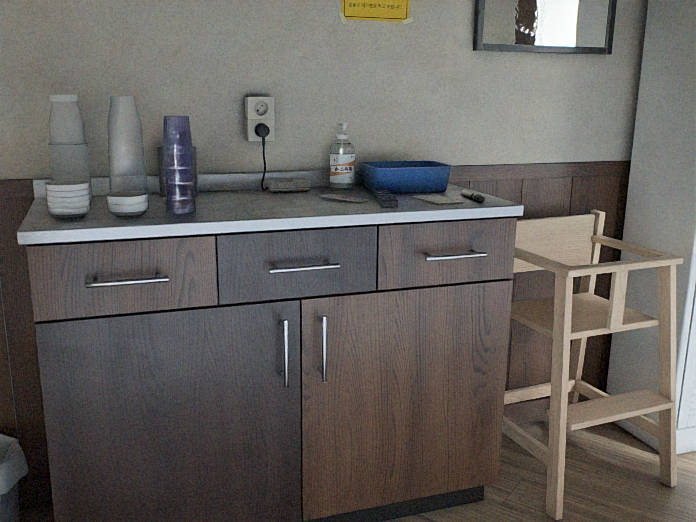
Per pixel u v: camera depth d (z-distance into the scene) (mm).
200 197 1853
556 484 1961
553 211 2370
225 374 1639
